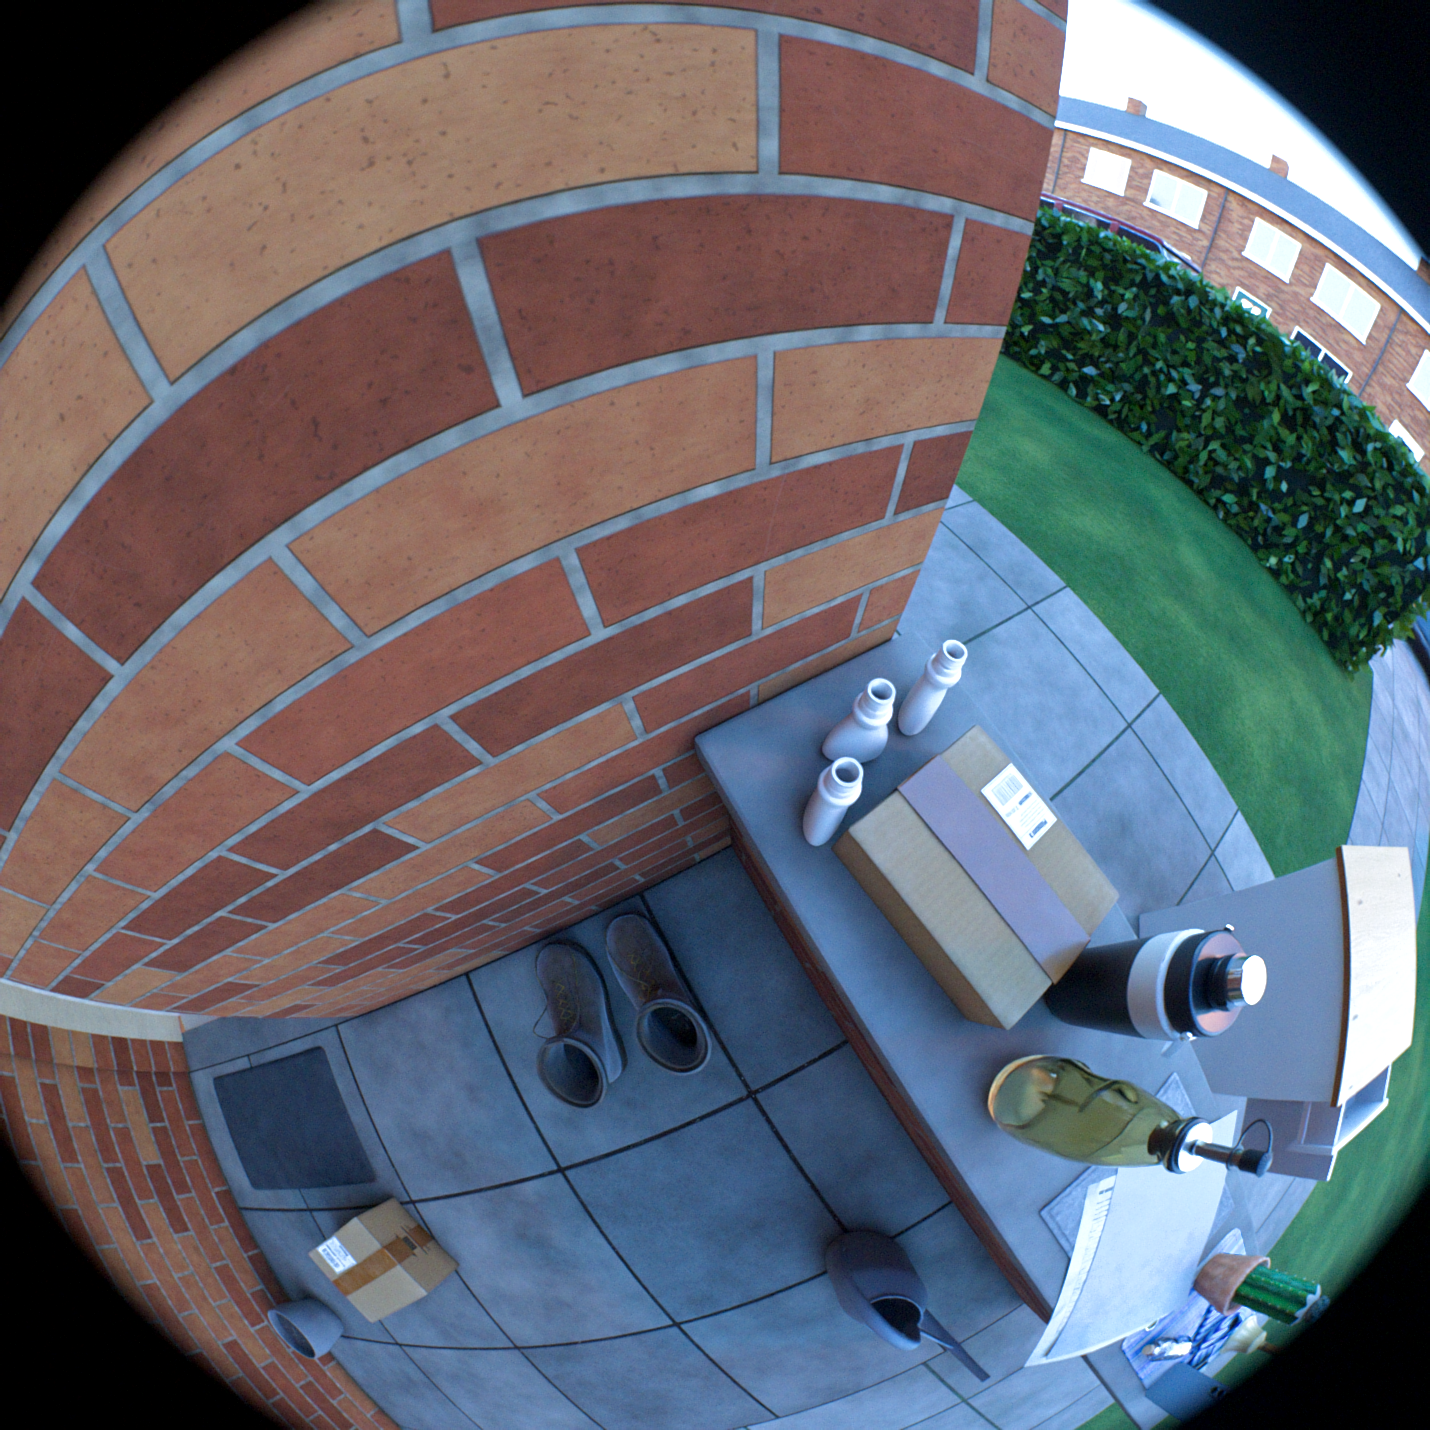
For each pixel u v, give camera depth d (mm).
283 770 213
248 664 155
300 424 103
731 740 453
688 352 162
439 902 485
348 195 51
